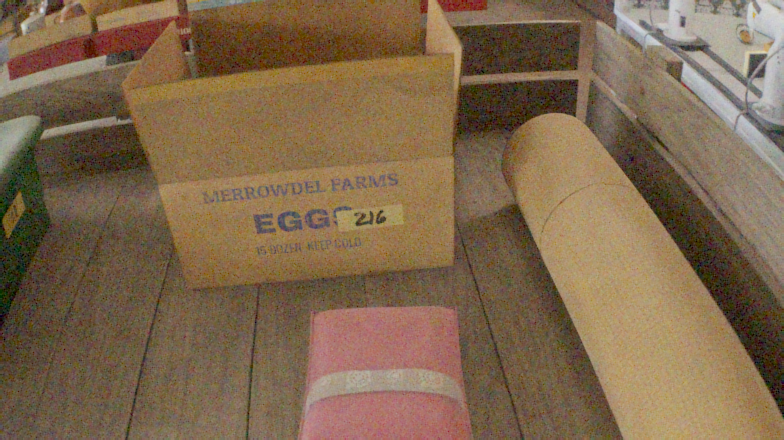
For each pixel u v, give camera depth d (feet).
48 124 4.147
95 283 3.356
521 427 2.479
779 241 2.389
